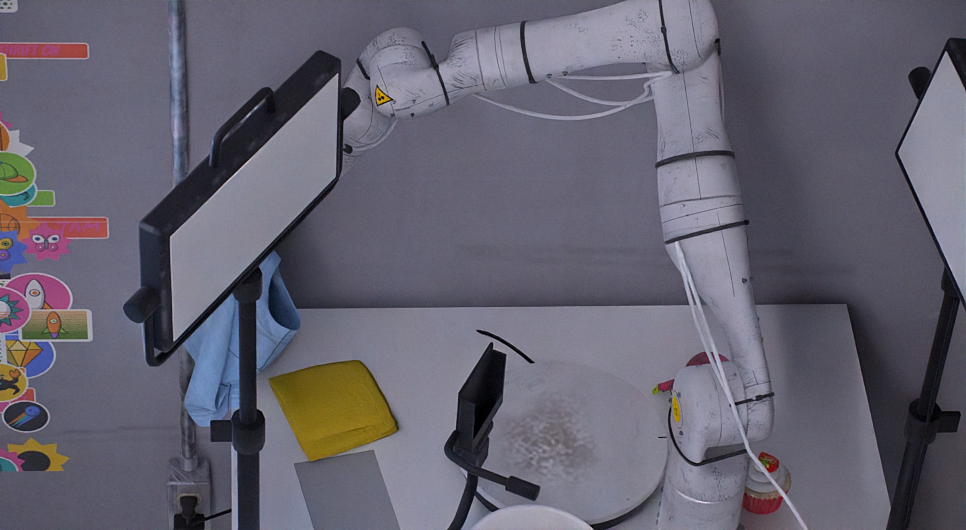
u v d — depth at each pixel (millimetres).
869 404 3903
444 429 3520
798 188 3605
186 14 3341
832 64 3462
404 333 3633
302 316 3645
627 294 3720
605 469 3427
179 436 3856
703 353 3545
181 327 2868
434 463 3479
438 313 3662
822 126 3533
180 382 3754
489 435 3456
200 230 2816
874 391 3885
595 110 3489
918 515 3924
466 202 3584
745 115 3512
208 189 2801
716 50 3215
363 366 3568
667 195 3159
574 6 3371
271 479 3447
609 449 3451
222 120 3461
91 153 3485
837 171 3589
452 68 3171
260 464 3463
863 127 3539
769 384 3139
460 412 3155
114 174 3512
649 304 3736
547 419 3480
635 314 3680
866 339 3810
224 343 3499
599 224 3627
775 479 3420
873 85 3491
